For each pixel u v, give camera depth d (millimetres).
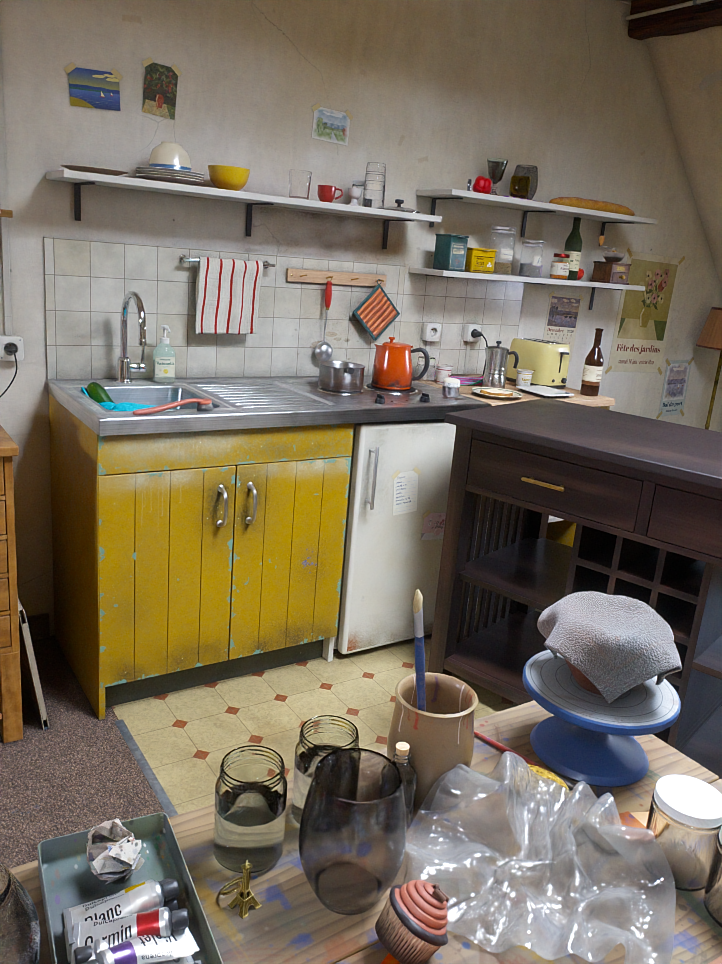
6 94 2263
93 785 2044
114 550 2200
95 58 2360
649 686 1046
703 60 3383
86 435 2177
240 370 2879
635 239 3822
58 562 2613
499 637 2823
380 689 2611
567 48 3292
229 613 2461
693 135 3697
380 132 2933
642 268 3901
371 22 2798
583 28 3309
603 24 3361
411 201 3085
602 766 1014
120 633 2278
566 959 745
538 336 3648
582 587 2364
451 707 979
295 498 2477
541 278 3260
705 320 4287
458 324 3366
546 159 3392
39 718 2280
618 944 767
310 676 2653
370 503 2590
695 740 2293
